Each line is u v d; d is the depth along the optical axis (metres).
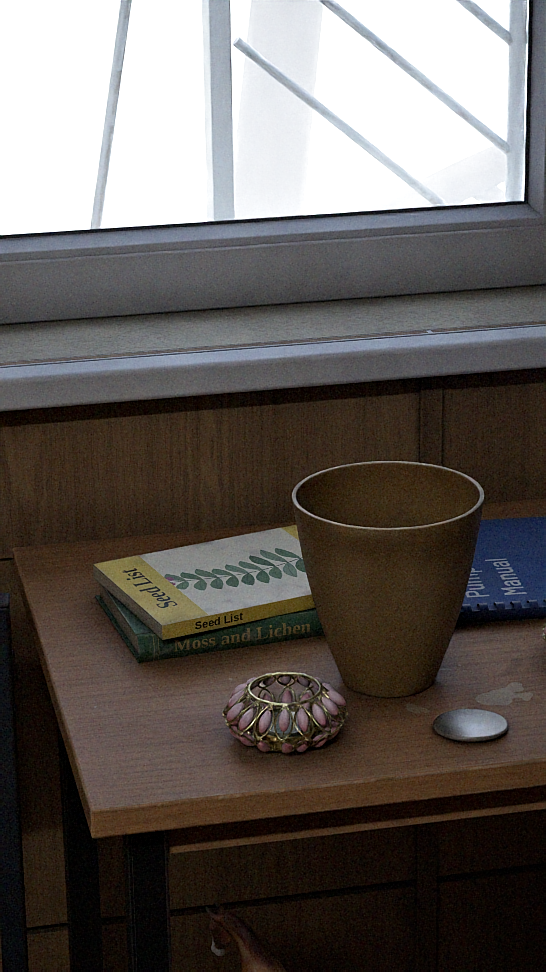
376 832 2.321
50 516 2.131
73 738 1.730
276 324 2.183
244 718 1.687
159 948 1.707
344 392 2.152
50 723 2.202
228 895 2.309
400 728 1.737
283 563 1.953
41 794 2.225
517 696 1.787
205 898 2.304
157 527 2.158
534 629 1.907
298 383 2.095
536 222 2.279
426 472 1.825
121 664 1.854
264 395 2.136
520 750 1.700
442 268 2.269
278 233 2.228
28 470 2.111
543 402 2.200
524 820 2.354
